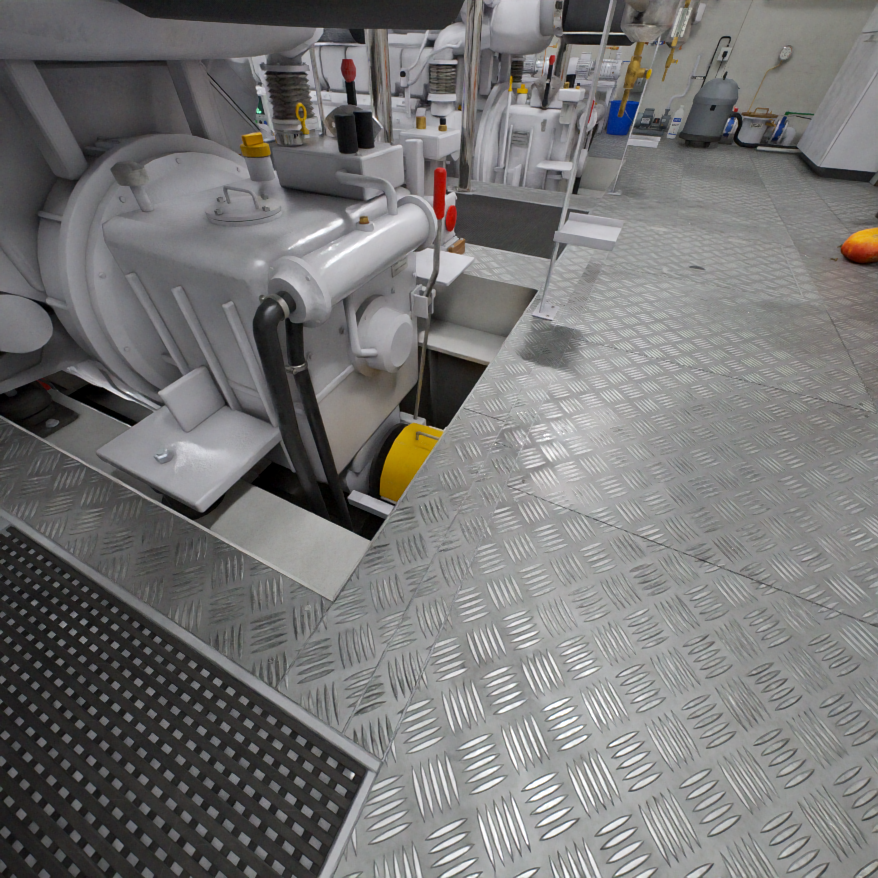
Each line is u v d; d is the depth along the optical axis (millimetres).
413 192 1048
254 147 958
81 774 467
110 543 666
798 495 769
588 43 2121
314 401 835
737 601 617
